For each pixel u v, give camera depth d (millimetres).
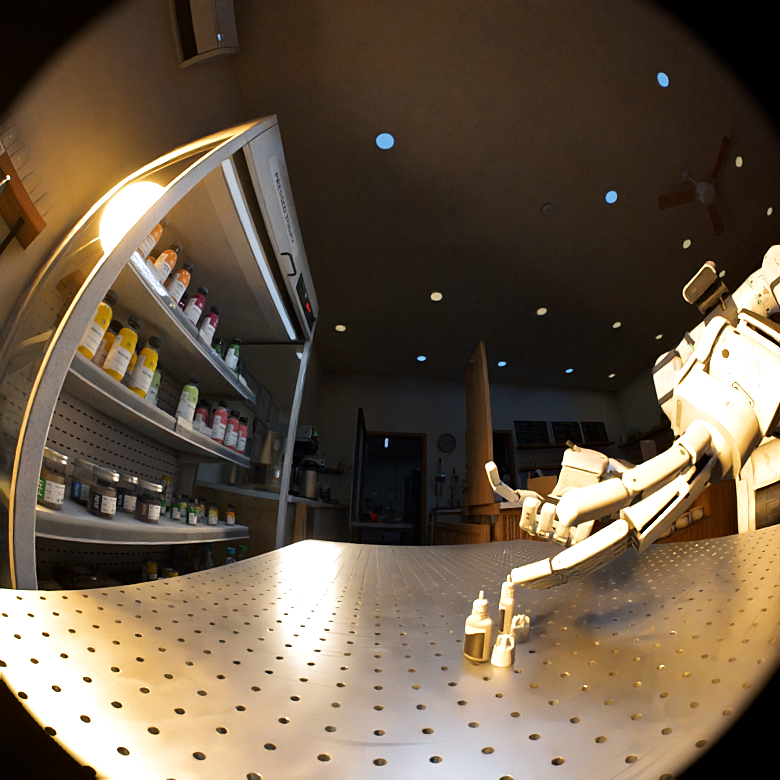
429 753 51
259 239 741
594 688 66
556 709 62
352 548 818
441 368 4362
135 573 590
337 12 470
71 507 254
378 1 406
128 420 599
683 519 1144
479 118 1170
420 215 2005
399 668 141
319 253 2407
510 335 3441
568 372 4182
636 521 109
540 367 4125
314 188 1767
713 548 161
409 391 4593
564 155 1255
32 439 114
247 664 115
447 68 858
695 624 61
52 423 361
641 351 3318
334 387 4592
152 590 170
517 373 4360
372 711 87
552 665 110
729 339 94
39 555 211
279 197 707
